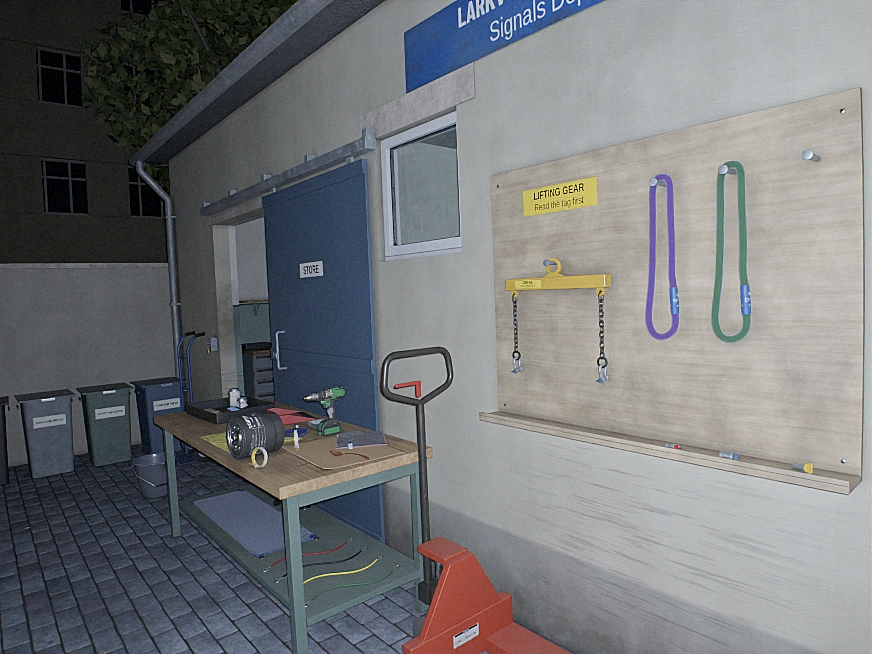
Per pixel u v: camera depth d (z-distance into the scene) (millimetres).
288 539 2083
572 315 2057
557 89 2059
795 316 1495
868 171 1360
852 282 1389
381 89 2890
